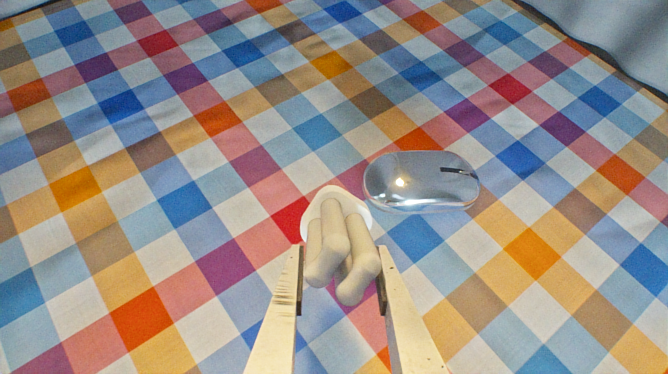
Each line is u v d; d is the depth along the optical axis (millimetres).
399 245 339
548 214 362
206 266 321
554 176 385
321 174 373
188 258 324
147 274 315
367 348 294
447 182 346
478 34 493
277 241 335
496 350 298
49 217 337
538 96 441
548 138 410
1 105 399
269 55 455
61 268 314
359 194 363
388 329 156
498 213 360
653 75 451
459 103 429
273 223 344
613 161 398
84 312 297
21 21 468
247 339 294
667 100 1668
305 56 456
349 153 387
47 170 361
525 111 428
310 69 446
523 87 448
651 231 358
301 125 403
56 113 396
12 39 451
